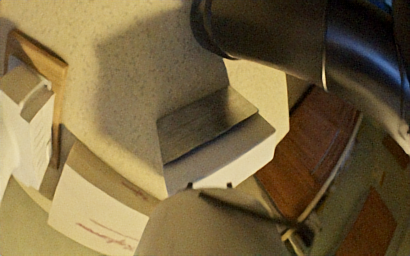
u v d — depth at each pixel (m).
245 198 0.064
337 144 1.072
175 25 0.190
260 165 0.198
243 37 0.112
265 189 1.318
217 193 0.064
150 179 0.291
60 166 0.186
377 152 0.945
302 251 0.811
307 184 1.088
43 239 0.143
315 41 0.057
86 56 0.151
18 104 0.056
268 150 0.190
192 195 0.064
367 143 1.135
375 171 0.877
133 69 0.192
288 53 0.079
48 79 0.116
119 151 0.235
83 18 0.127
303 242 1.089
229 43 0.137
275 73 0.307
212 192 0.065
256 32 0.096
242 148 0.173
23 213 0.106
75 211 0.173
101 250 0.249
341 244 0.702
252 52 0.116
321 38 0.052
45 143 0.121
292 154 1.334
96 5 0.129
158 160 0.279
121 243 0.260
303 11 0.058
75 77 0.153
